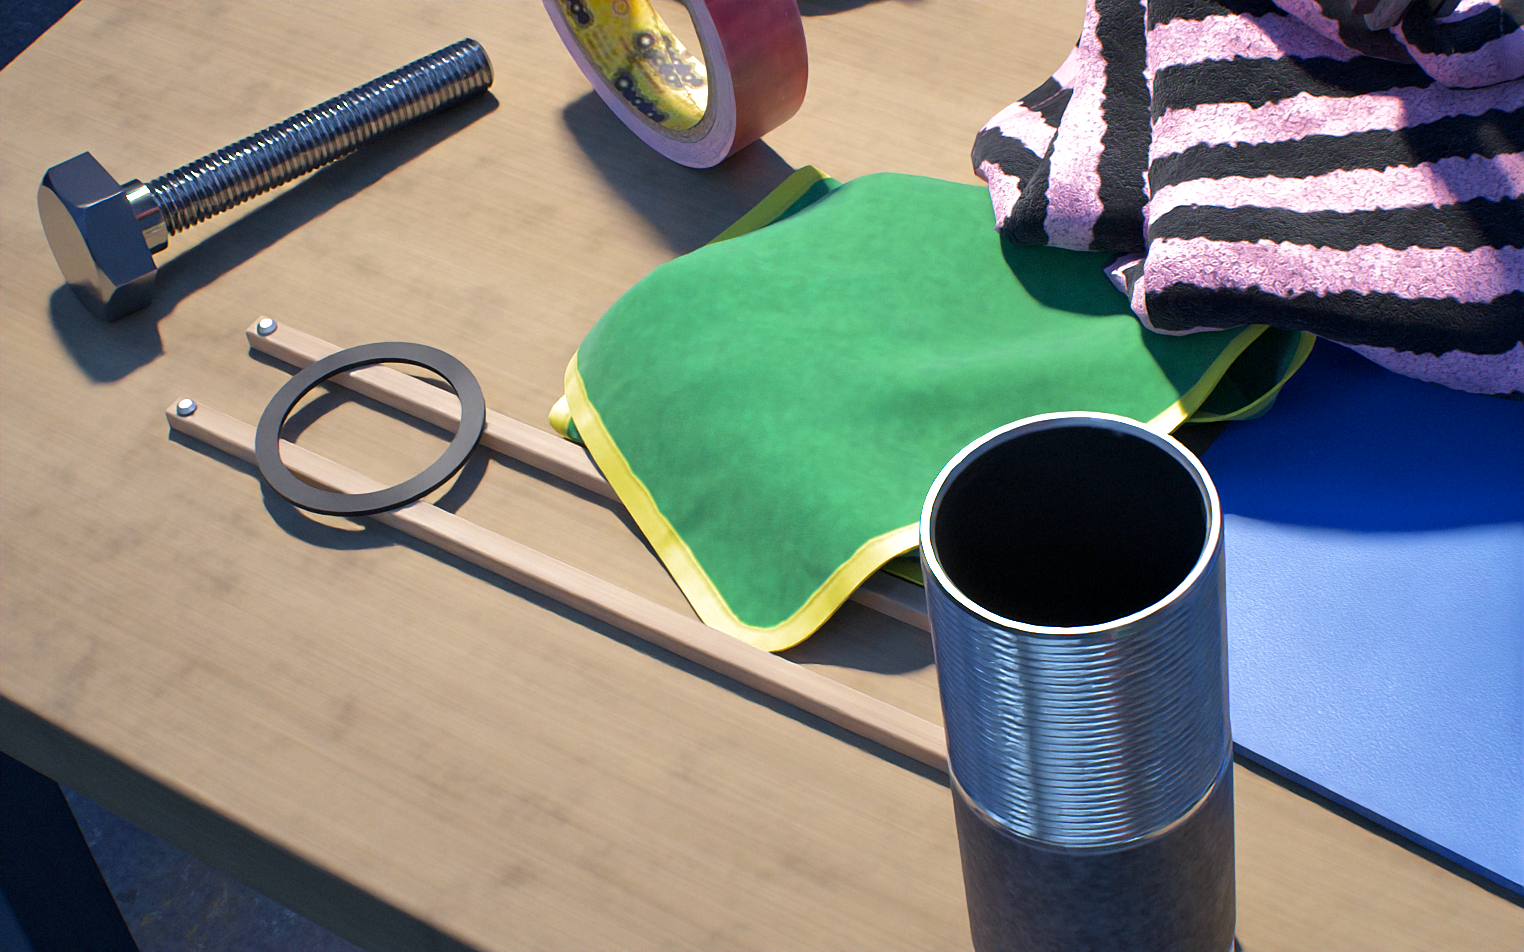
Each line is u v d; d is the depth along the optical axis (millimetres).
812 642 785
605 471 824
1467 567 765
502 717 782
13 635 826
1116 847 627
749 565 794
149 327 904
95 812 1825
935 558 598
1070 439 621
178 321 904
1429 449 794
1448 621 754
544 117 945
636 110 922
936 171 902
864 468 791
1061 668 586
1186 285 774
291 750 784
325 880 761
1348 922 703
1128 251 826
